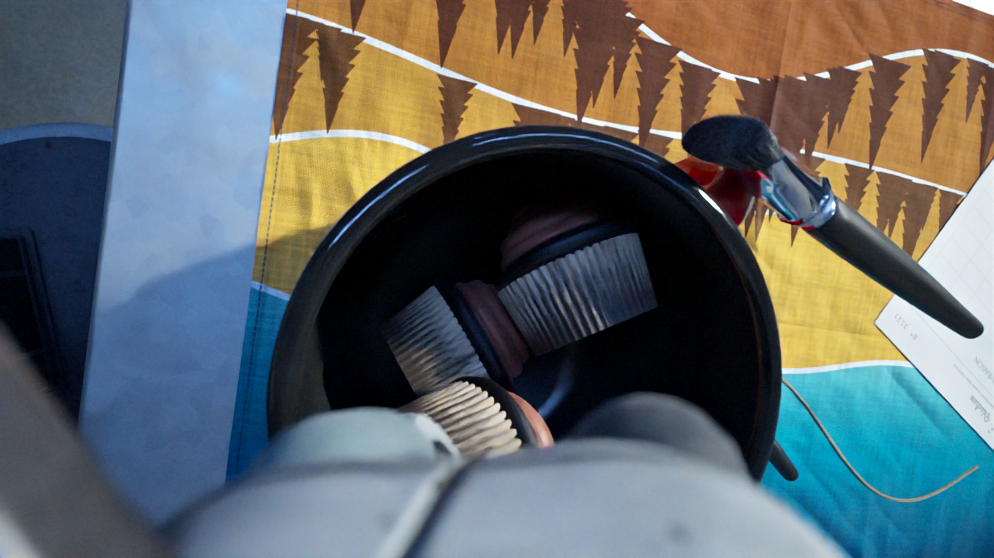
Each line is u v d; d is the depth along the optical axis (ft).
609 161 0.530
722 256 0.581
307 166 0.851
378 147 0.875
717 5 1.006
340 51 0.849
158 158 0.801
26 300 2.383
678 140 1.008
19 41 3.030
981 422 1.253
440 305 0.754
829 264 1.116
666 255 0.740
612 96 0.968
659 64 0.986
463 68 0.899
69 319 2.514
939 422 1.226
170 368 0.828
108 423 0.813
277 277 0.852
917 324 1.182
